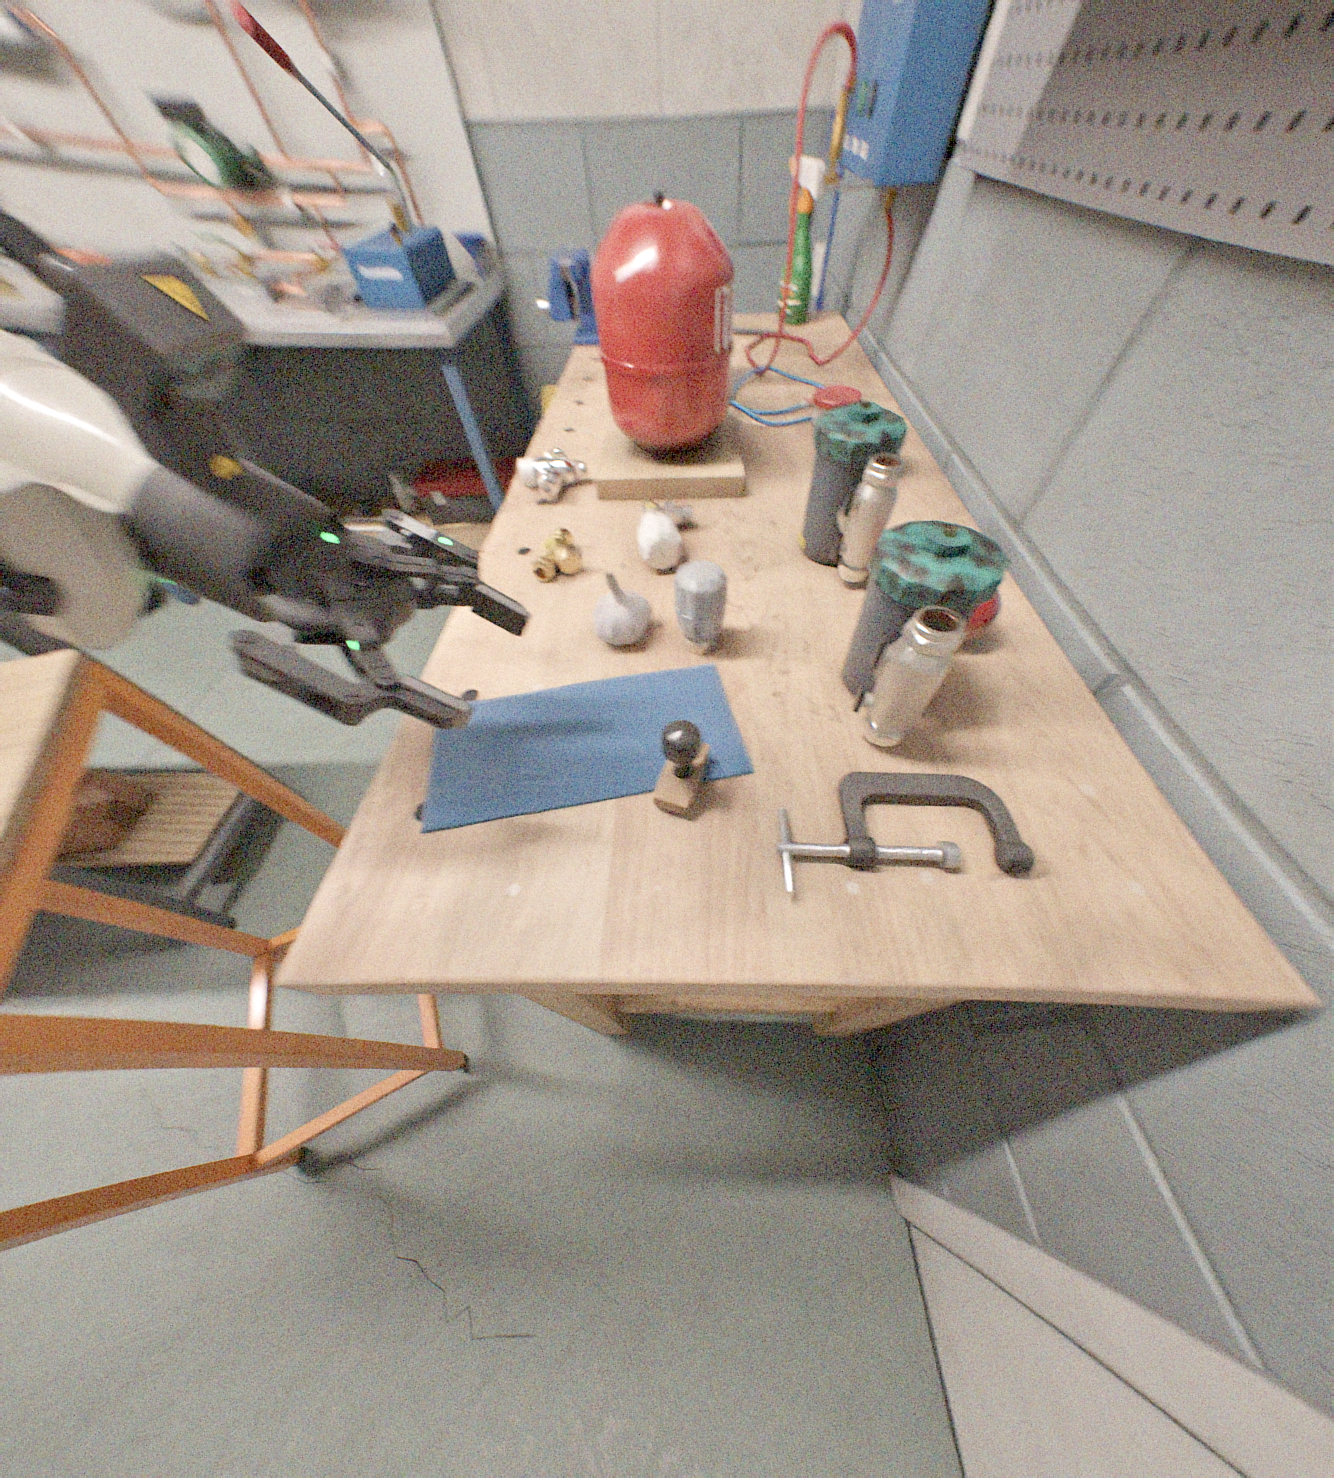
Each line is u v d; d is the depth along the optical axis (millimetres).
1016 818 349
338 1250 861
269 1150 838
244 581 233
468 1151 925
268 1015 967
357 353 1765
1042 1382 546
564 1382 771
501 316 1622
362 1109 875
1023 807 354
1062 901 313
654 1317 801
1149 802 354
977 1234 616
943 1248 735
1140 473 392
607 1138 928
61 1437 788
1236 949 296
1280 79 309
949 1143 699
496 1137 935
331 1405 775
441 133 1363
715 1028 1029
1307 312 302
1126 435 405
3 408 205
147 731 600
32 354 219
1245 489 323
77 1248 890
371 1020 1059
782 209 1469
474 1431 753
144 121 1398
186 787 1249
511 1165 911
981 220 616
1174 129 362
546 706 421
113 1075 1027
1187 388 361
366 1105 869
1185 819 357
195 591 243
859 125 781
